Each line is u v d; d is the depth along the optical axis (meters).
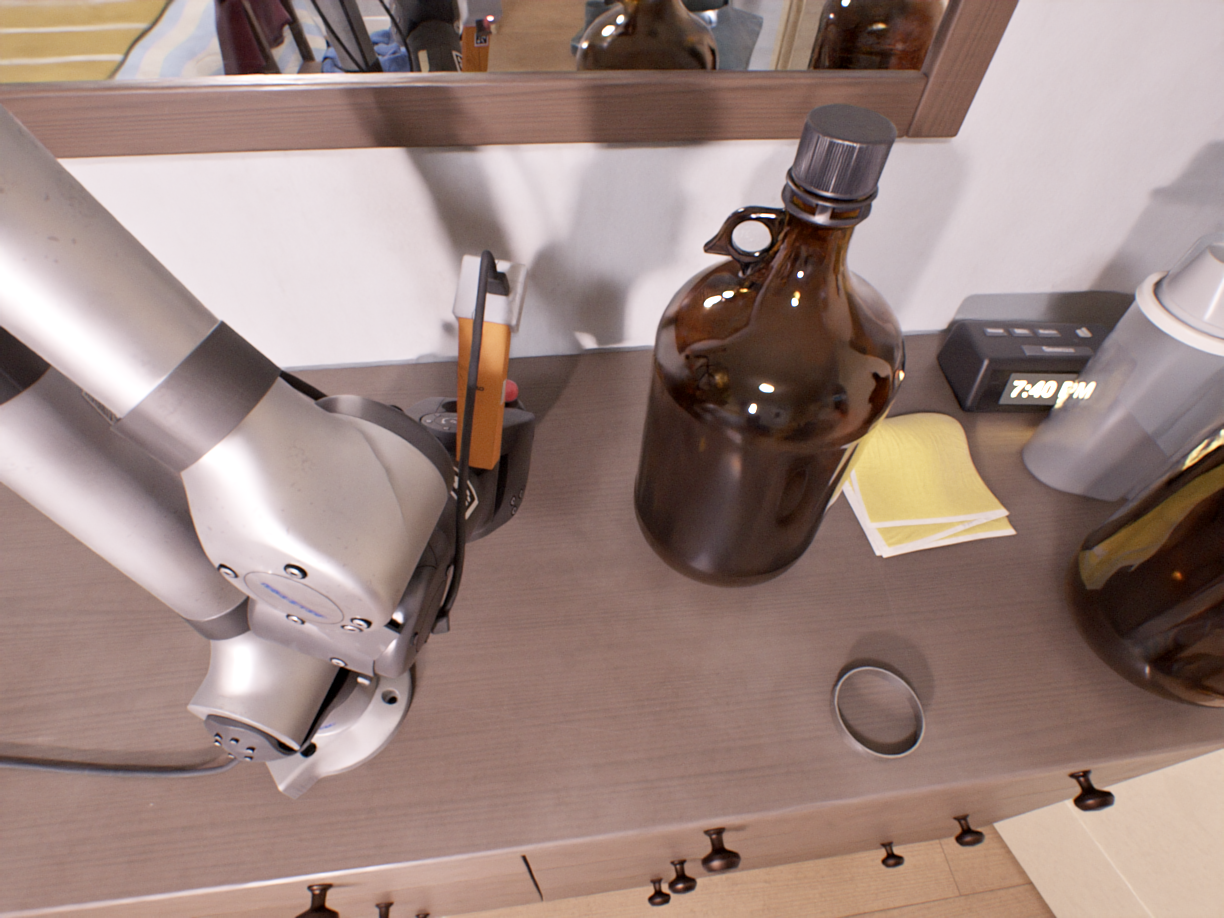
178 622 0.503
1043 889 1.084
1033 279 0.732
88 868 0.399
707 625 0.520
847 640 0.517
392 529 0.215
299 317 0.644
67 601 0.510
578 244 0.620
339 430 0.214
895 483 0.605
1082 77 0.551
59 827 0.412
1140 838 0.881
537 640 0.507
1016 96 0.557
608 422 0.654
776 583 0.547
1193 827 0.805
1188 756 0.615
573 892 0.903
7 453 0.223
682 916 1.067
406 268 0.616
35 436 0.225
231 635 0.329
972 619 0.533
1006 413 0.685
